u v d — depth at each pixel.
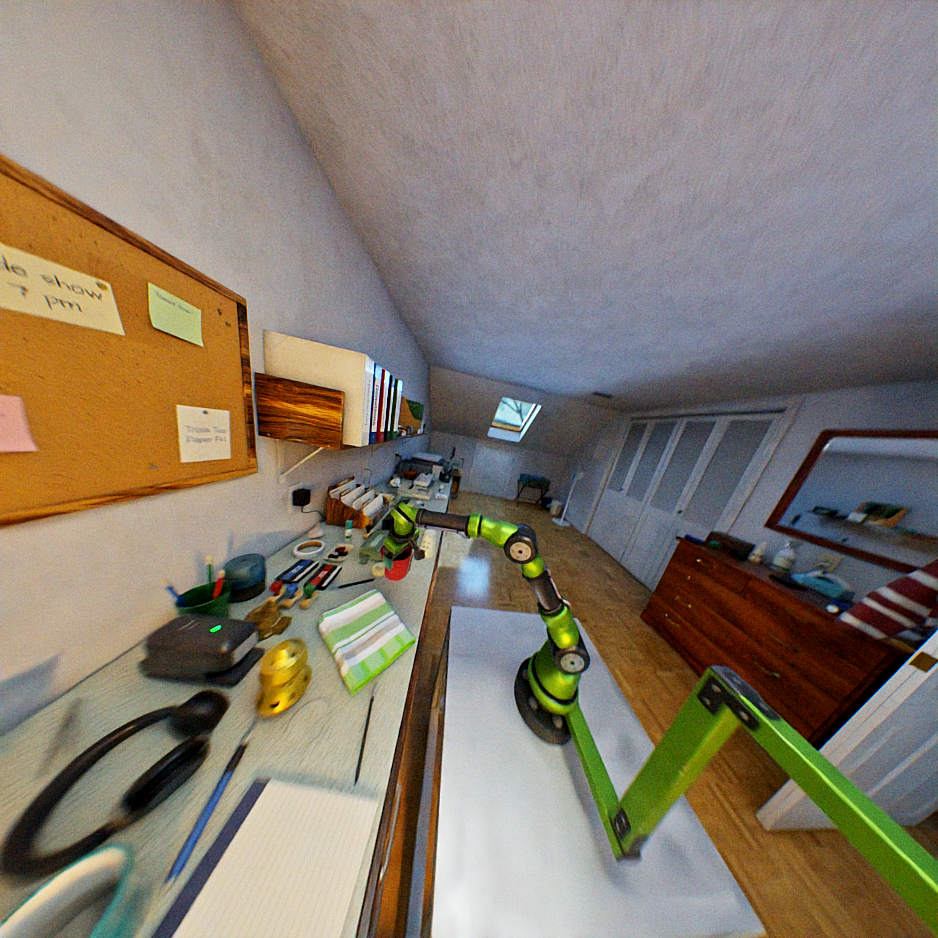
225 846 0.266
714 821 0.830
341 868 0.268
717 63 0.374
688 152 0.484
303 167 0.617
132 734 0.325
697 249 0.686
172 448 0.437
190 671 0.390
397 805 0.444
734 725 0.250
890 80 0.358
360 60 0.453
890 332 0.842
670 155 0.495
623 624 1.738
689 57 0.374
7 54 0.245
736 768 0.999
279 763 0.336
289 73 0.492
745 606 1.247
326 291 0.792
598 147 0.506
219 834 0.272
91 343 0.324
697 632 1.445
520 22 0.375
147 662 0.384
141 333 0.370
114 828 0.265
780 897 0.702
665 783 0.286
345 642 0.512
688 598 1.531
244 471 0.591
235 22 0.424
